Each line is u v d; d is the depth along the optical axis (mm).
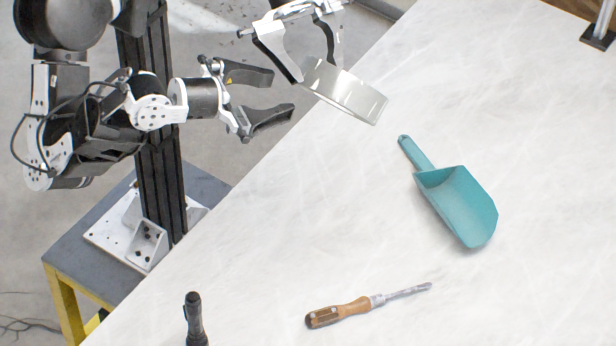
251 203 1794
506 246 1749
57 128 1427
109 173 2753
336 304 1663
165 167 1837
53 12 1359
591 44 2078
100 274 1974
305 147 1883
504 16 2138
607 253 1745
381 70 2022
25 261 2559
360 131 1913
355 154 1876
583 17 2854
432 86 1996
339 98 1376
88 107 1332
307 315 1620
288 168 1849
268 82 1417
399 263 1719
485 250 1742
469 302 1672
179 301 1658
